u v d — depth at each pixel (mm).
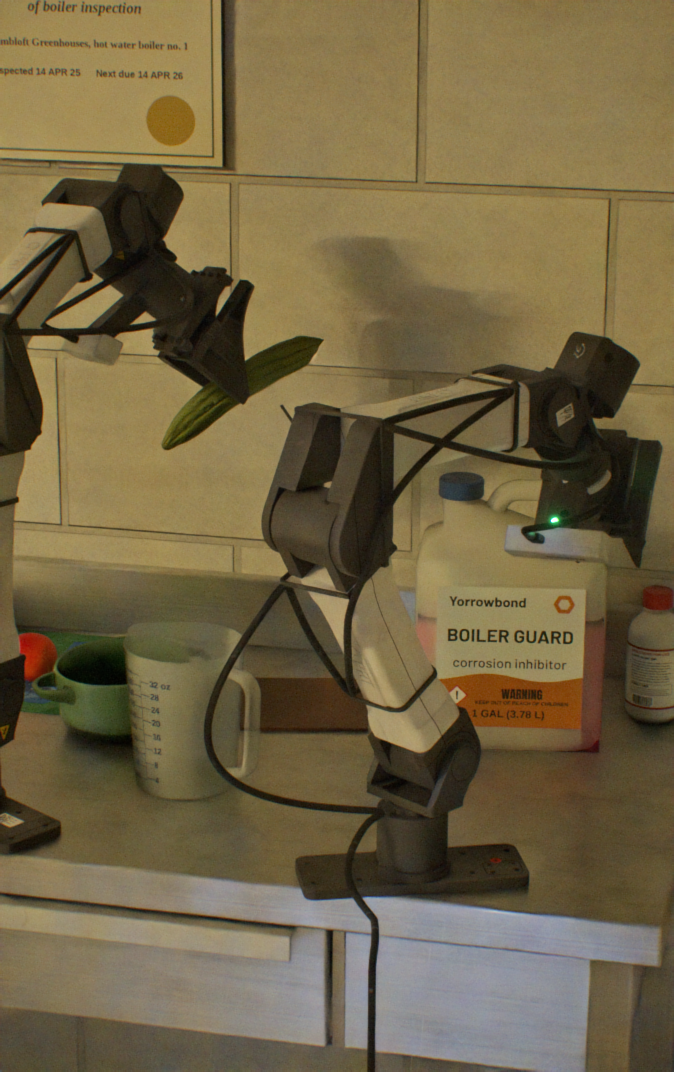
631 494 2171
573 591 2293
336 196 2491
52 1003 2186
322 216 2500
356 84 2451
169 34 2471
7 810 2184
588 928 2002
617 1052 2064
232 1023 2147
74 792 2250
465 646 2317
